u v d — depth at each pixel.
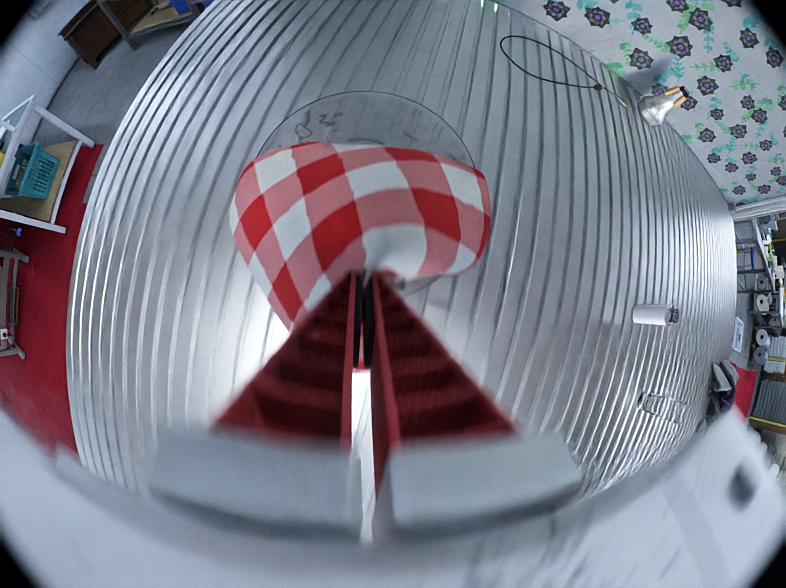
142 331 0.293
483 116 0.364
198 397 0.297
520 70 0.365
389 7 0.336
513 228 0.363
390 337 0.074
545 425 0.359
